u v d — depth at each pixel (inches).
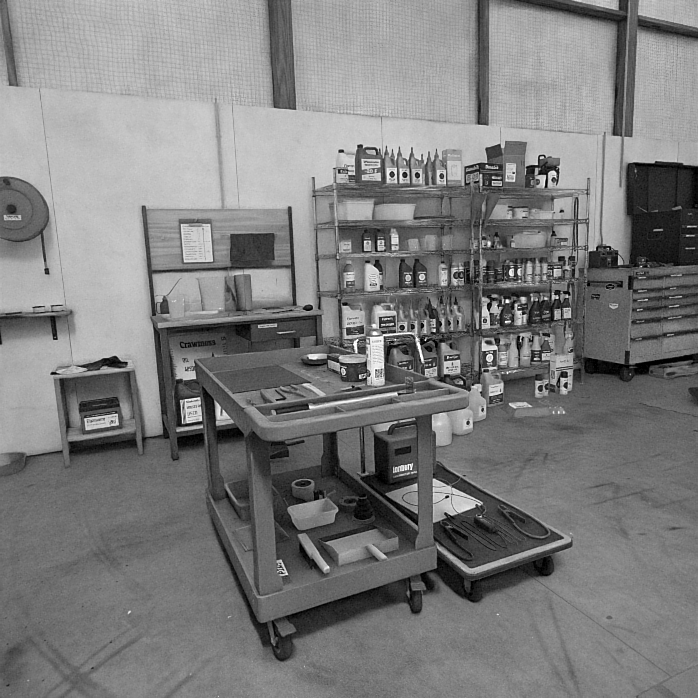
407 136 177.50
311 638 70.90
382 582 71.32
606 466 123.60
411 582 73.55
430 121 180.30
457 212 189.46
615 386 195.42
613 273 197.16
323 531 84.64
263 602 64.46
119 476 128.30
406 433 103.73
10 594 83.00
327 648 68.97
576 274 216.78
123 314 148.71
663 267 196.70
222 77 155.68
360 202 155.61
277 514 90.90
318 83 167.85
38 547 96.78
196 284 155.76
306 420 54.84
